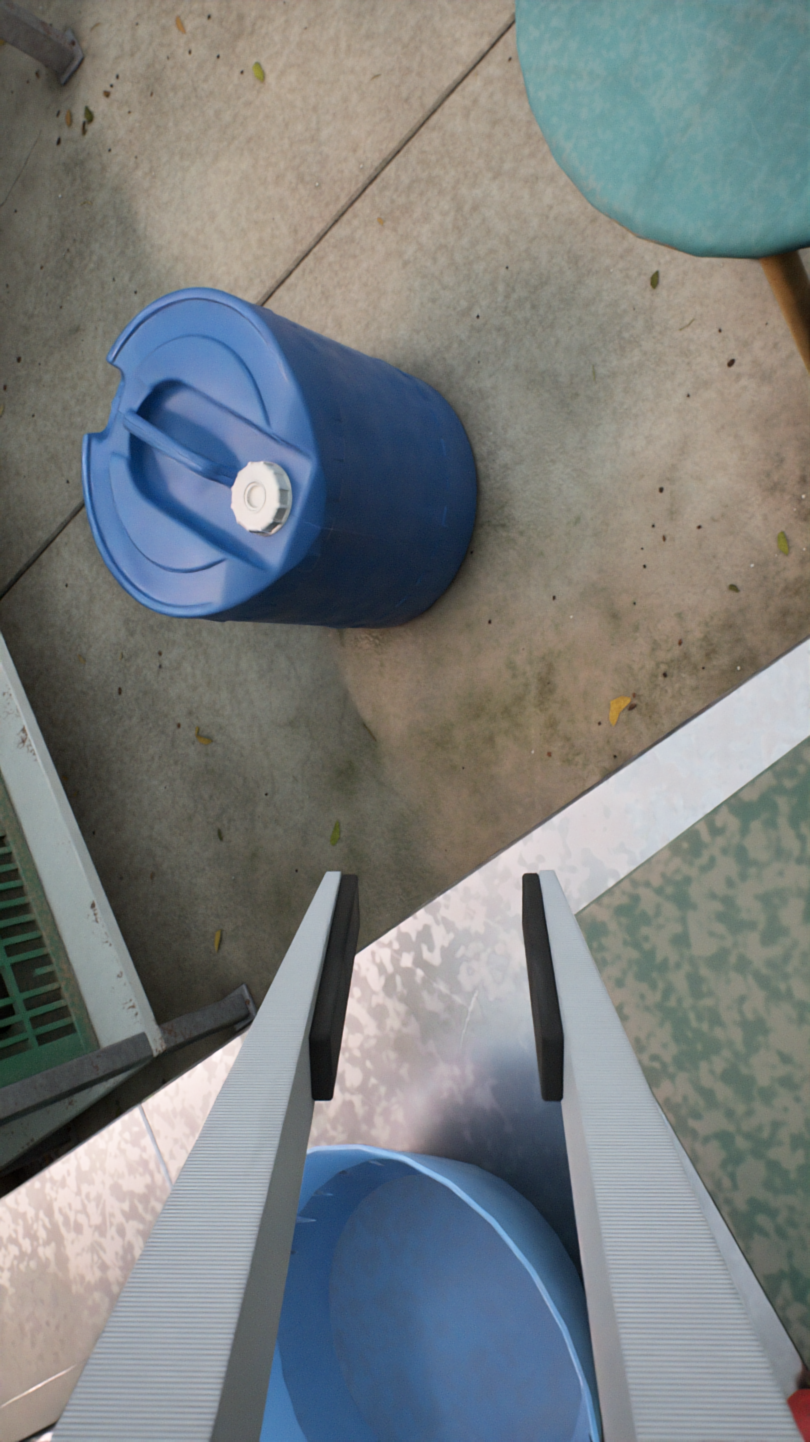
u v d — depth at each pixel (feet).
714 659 4.033
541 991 0.355
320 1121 1.434
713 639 4.032
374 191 4.655
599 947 1.223
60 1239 1.682
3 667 4.939
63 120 5.514
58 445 5.619
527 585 4.384
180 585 3.673
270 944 5.081
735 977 1.151
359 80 4.670
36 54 5.307
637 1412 0.204
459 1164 1.263
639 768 1.206
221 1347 0.221
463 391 4.488
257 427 3.591
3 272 5.765
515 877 1.284
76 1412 0.208
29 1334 1.725
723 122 2.032
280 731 5.005
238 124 4.987
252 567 3.572
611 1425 0.235
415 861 4.685
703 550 4.038
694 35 2.053
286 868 5.019
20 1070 4.356
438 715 4.603
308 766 4.937
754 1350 0.217
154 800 5.394
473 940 1.314
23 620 5.794
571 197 4.232
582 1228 0.288
